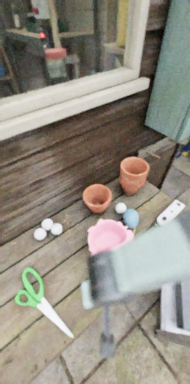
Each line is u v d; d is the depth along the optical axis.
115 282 0.232
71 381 0.884
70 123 0.507
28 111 0.404
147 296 1.120
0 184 0.493
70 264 0.543
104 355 0.263
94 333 1.004
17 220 0.641
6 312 0.464
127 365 0.911
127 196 0.721
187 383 0.861
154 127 0.695
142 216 0.652
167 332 0.810
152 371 0.893
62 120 0.486
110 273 0.236
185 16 0.439
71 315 0.454
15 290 0.500
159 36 0.512
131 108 0.625
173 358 0.922
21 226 0.671
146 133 0.811
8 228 0.636
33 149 0.482
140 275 0.194
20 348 0.414
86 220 0.646
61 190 0.677
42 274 0.526
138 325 1.025
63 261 0.557
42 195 0.631
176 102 0.569
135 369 0.900
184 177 1.838
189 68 0.489
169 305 0.961
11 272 0.534
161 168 1.224
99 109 0.542
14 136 0.431
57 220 0.655
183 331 0.884
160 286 0.208
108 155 0.732
